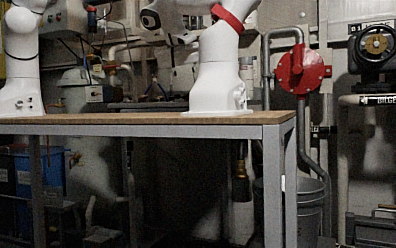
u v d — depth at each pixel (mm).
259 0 830
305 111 1445
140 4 2028
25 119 909
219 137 683
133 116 845
